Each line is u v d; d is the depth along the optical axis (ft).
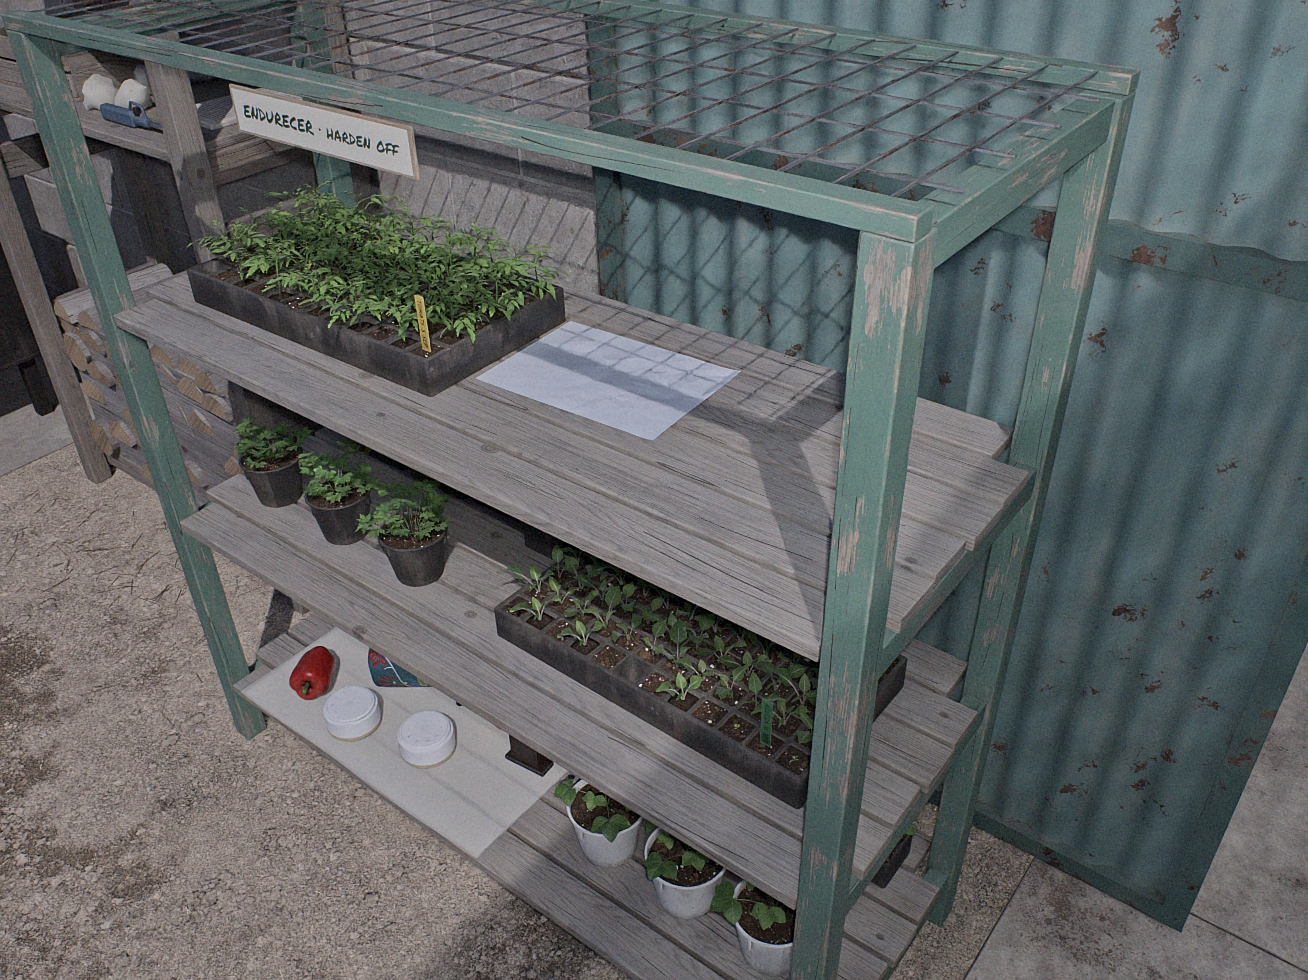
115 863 6.605
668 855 5.584
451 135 6.974
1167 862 5.954
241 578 8.838
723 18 4.375
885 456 2.941
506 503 4.170
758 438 4.488
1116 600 5.333
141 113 7.249
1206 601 5.092
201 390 8.130
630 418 4.635
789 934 5.200
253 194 8.718
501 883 5.889
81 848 6.700
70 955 6.101
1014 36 4.419
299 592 5.802
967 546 3.949
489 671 5.284
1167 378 4.683
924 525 3.979
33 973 6.013
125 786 7.096
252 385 5.004
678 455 4.397
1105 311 4.753
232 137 6.807
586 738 4.919
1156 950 5.980
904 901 5.684
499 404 4.762
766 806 4.586
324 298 5.273
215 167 6.735
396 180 7.525
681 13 4.483
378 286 5.026
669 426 4.559
